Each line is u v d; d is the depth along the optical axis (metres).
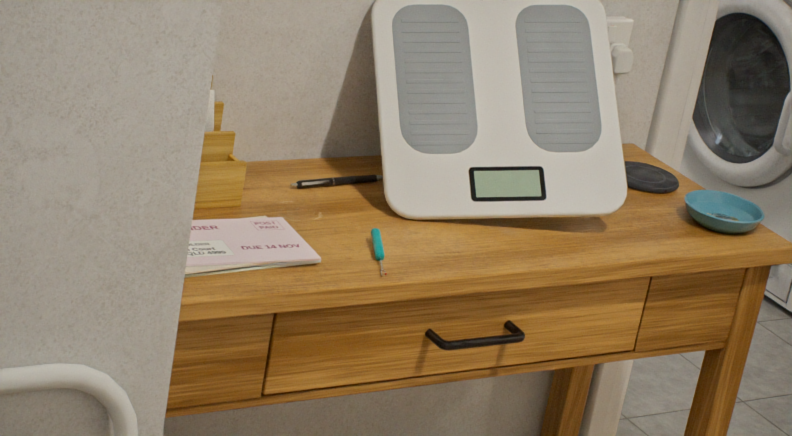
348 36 2.317
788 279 4.206
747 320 2.392
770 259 2.341
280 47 2.273
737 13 4.247
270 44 2.264
